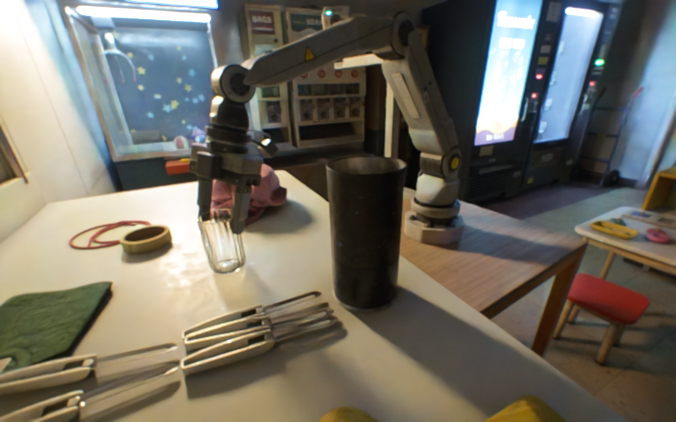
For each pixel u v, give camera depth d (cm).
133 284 49.2
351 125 284.5
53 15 135.3
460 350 35.0
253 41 203.2
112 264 55.2
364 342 36.5
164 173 175.1
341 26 48.3
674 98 298.0
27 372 32.7
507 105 260.4
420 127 71.6
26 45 102.7
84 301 43.4
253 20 198.6
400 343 36.2
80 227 71.4
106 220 74.9
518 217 276.3
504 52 237.0
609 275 190.0
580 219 268.4
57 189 100.6
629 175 343.1
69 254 59.2
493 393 30.0
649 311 159.5
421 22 279.5
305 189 93.6
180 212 78.5
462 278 67.4
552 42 257.2
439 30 263.2
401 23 54.3
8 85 86.0
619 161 348.5
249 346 35.3
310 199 84.9
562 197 320.9
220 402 30.0
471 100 249.1
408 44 56.5
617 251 133.5
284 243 60.8
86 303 42.8
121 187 181.9
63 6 132.0
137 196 92.0
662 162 322.5
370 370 32.9
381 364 33.5
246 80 42.6
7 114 82.2
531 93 268.4
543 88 276.2
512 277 67.2
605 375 125.6
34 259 57.8
